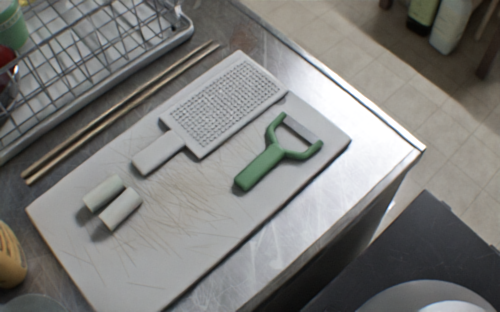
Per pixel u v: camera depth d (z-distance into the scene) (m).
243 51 0.666
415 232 0.517
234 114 0.582
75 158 0.577
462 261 0.495
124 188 0.528
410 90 1.636
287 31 1.803
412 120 1.566
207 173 0.547
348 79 1.667
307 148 0.562
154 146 0.557
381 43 1.763
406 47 1.751
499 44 1.490
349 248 0.662
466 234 0.512
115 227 0.505
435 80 1.661
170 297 0.469
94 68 0.653
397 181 0.572
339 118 0.601
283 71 0.645
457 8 1.536
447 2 1.561
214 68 0.634
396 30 1.802
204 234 0.506
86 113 0.615
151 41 0.678
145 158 0.548
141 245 0.500
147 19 0.689
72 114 0.612
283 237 0.516
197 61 0.656
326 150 0.560
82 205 0.527
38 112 0.599
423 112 1.583
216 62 0.657
